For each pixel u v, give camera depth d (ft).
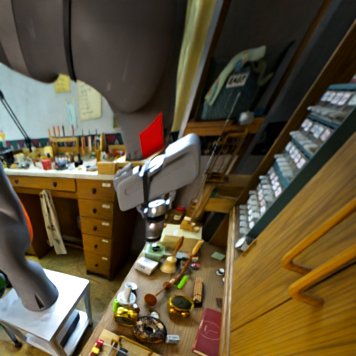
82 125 3.964
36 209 5.557
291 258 0.625
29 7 0.598
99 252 4.561
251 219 1.658
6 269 1.843
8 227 1.559
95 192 3.302
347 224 0.569
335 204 0.650
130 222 4.784
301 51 1.829
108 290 5.194
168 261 2.165
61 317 2.461
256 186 1.867
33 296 2.363
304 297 0.547
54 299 2.629
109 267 4.836
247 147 2.449
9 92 4.186
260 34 2.236
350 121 0.904
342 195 0.636
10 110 4.079
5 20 0.637
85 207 3.682
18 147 5.199
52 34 0.626
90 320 4.106
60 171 3.406
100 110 3.580
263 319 0.763
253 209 1.623
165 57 0.617
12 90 4.122
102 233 4.004
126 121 0.852
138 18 0.543
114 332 1.738
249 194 1.944
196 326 1.698
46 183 3.712
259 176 1.800
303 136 1.332
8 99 4.317
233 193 2.563
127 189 1.240
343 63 1.194
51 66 0.719
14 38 0.675
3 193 1.371
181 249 2.435
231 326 0.994
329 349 0.467
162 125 0.845
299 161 1.164
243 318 0.913
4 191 1.366
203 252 2.474
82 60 0.647
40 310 2.575
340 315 0.476
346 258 0.427
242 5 2.157
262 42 2.268
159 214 1.299
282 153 1.531
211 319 1.498
